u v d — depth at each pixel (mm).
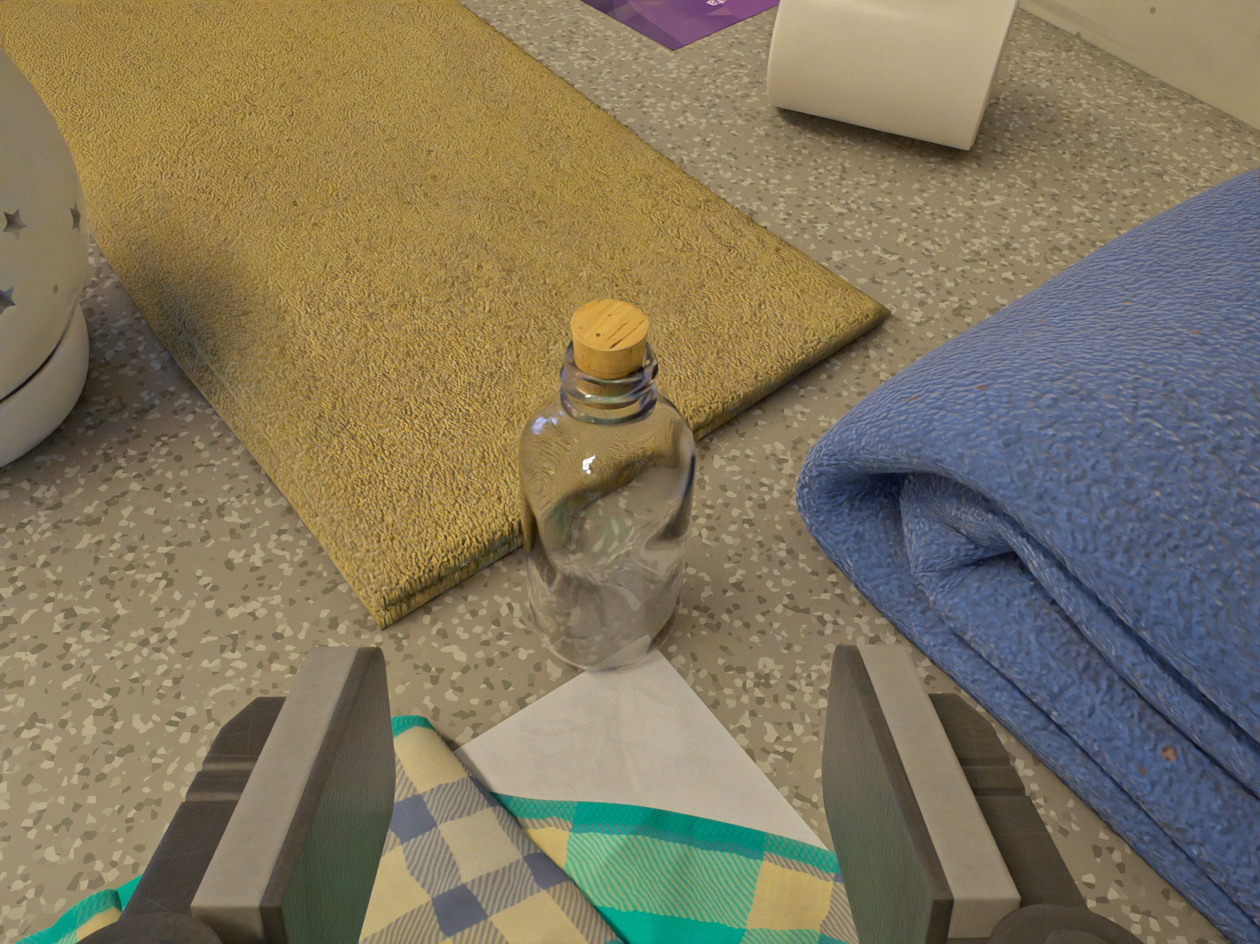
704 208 390
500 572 289
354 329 335
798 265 369
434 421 310
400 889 220
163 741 253
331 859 91
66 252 278
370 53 451
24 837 237
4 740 252
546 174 397
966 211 409
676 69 471
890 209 408
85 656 267
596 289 355
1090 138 447
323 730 96
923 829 85
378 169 396
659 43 485
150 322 342
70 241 279
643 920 228
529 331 340
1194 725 223
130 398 326
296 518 299
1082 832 247
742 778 253
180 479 306
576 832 239
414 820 228
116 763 249
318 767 91
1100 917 76
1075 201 416
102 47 443
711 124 442
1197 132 453
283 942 79
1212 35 460
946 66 391
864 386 343
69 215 278
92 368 334
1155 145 445
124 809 242
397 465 298
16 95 263
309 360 325
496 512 289
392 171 395
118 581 282
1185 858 235
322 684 102
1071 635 250
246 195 380
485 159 402
